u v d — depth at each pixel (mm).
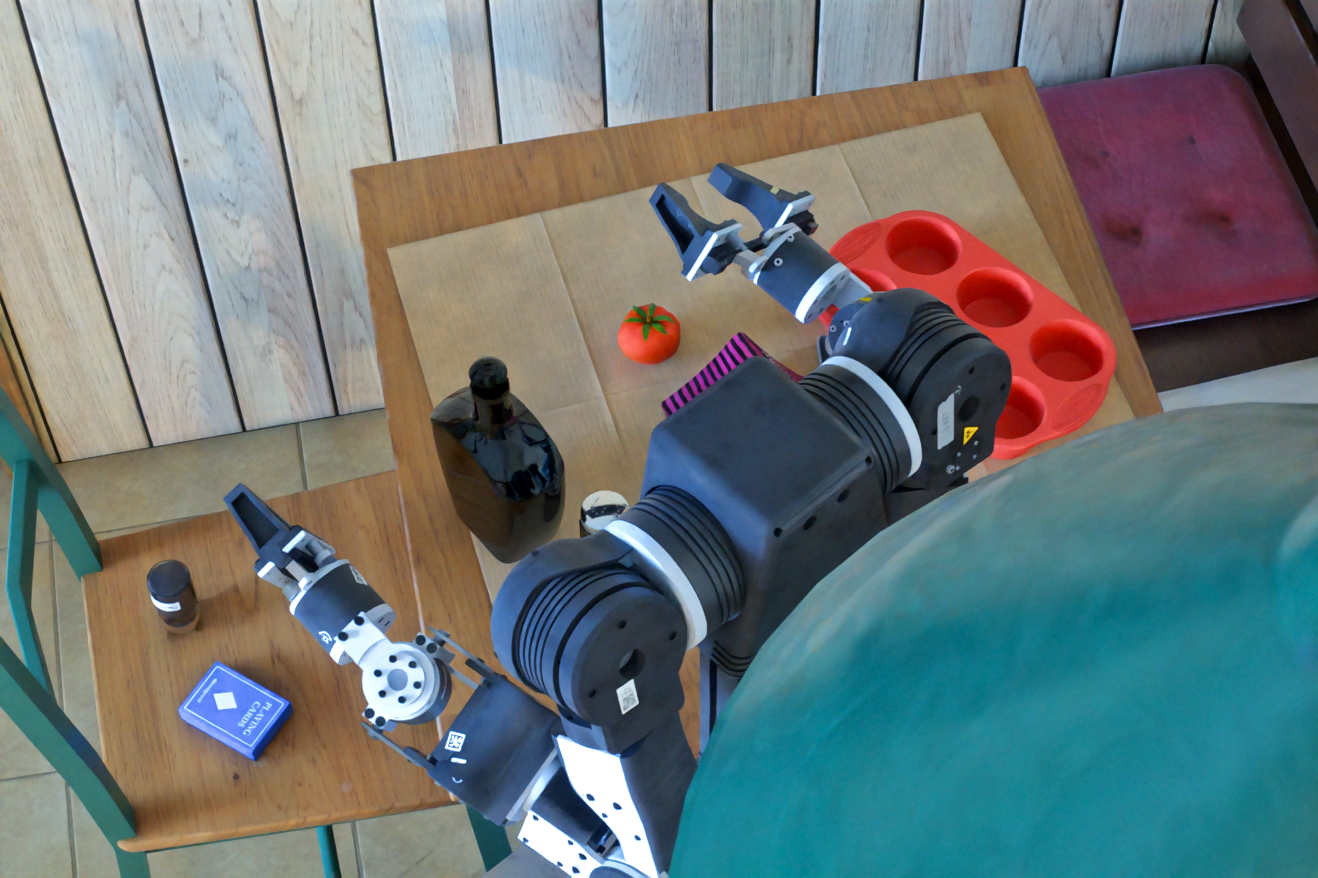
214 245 2823
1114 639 459
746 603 1593
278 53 2595
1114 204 2697
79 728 2871
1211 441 511
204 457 3102
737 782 548
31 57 2524
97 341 2918
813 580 1627
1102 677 457
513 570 1574
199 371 3004
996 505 536
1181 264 2641
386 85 2671
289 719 2357
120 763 2329
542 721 1708
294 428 3126
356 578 1754
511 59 2675
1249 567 440
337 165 2756
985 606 499
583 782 1638
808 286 1903
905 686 502
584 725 1592
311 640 2410
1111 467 520
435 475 2179
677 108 2792
